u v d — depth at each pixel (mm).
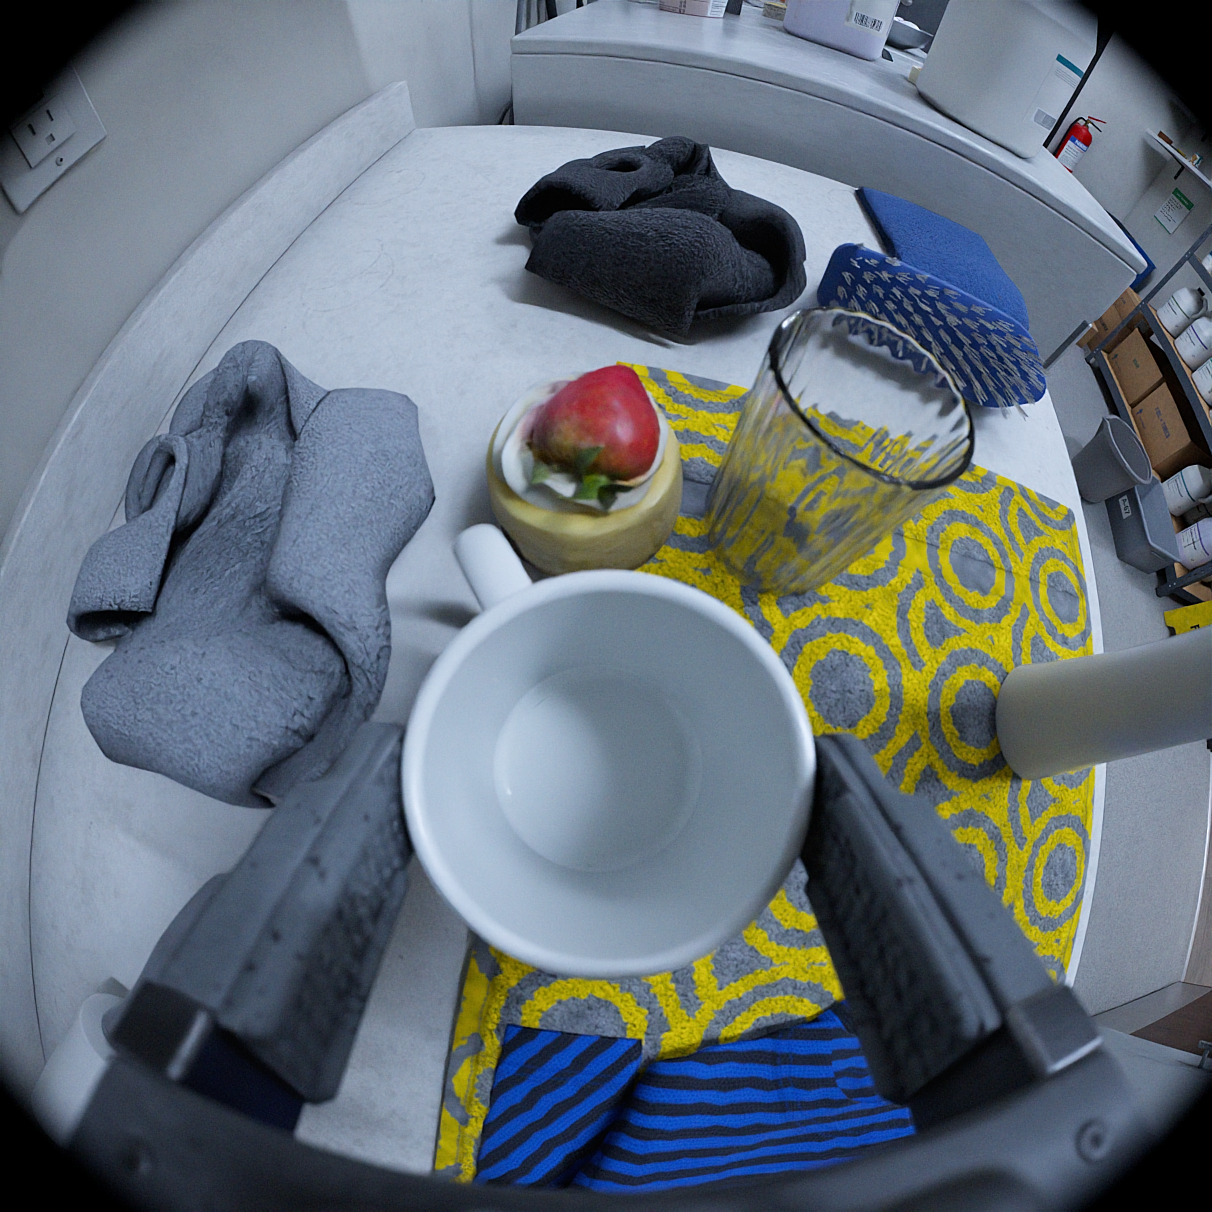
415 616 198
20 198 70
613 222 209
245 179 215
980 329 217
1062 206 276
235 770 132
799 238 267
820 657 197
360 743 87
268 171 227
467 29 335
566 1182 120
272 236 254
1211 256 714
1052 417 264
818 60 310
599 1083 140
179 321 209
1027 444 251
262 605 191
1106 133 988
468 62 380
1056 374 1592
